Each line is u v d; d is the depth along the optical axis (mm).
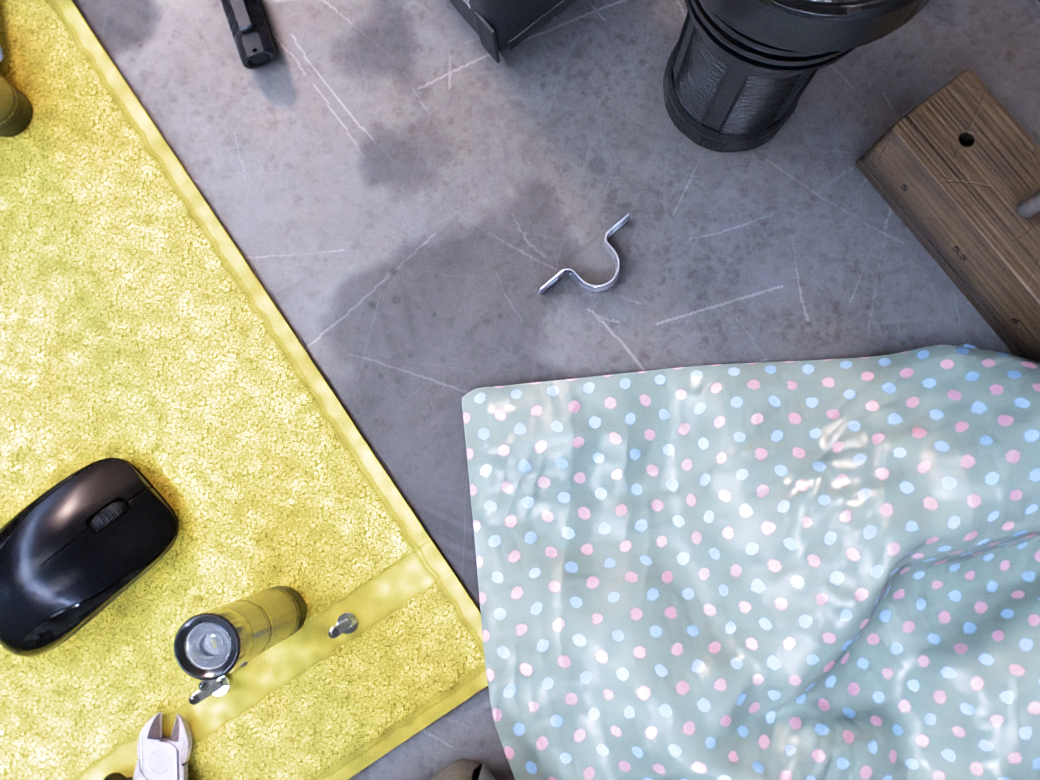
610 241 527
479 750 507
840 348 521
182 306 523
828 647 473
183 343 521
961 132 473
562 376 521
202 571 512
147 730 494
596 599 497
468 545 515
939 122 473
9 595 474
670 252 526
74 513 484
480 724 508
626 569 503
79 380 520
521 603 501
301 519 513
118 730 506
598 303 524
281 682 507
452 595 509
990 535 466
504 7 485
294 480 515
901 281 523
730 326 522
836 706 500
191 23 540
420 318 525
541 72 535
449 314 525
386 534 512
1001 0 534
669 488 513
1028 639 482
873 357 510
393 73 536
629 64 534
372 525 512
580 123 532
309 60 537
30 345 522
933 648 498
